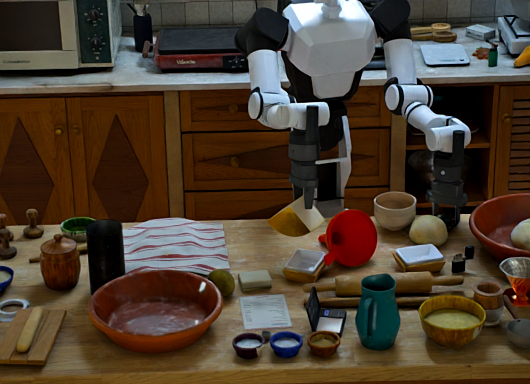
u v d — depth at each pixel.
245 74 5.176
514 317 3.473
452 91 5.575
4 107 5.181
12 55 5.150
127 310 3.602
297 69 4.188
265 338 3.467
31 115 5.205
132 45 5.515
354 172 5.327
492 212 3.987
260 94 3.976
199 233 3.970
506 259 3.653
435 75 5.120
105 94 5.166
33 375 3.350
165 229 3.972
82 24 5.136
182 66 5.183
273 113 3.908
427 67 5.202
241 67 5.183
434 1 5.657
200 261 3.817
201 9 5.654
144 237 3.939
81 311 3.629
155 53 5.192
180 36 5.329
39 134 5.238
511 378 3.425
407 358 3.382
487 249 3.818
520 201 4.024
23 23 5.103
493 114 5.226
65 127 5.219
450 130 3.933
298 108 3.736
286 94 4.049
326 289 3.652
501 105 5.211
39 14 5.089
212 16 5.667
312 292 3.530
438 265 3.770
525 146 5.290
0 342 3.495
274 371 3.352
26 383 3.354
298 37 4.101
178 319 3.553
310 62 4.130
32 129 5.229
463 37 5.517
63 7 5.075
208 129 5.232
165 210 5.374
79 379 3.352
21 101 5.172
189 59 5.169
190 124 5.222
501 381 3.428
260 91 4.019
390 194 4.064
